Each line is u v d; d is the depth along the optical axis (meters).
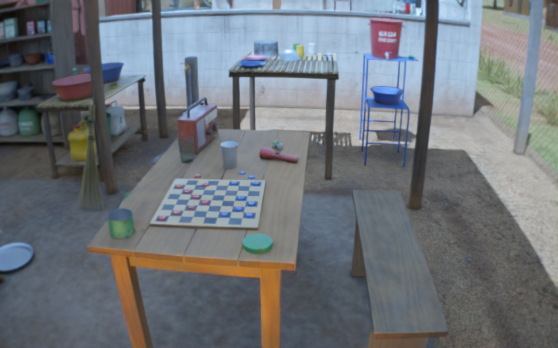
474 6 4.828
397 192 2.395
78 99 3.398
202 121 2.080
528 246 2.653
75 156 3.574
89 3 2.780
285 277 2.442
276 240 1.403
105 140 3.183
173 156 2.047
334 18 5.080
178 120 2.015
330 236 2.833
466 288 2.304
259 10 5.106
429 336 1.420
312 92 5.458
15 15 4.134
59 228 2.851
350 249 2.694
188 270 1.423
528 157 4.129
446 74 5.200
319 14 5.078
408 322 1.461
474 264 2.509
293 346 1.954
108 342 1.917
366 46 5.174
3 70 3.998
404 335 1.421
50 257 2.527
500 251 2.621
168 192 1.679
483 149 4.311
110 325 2.027
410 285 1.653
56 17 3.820
